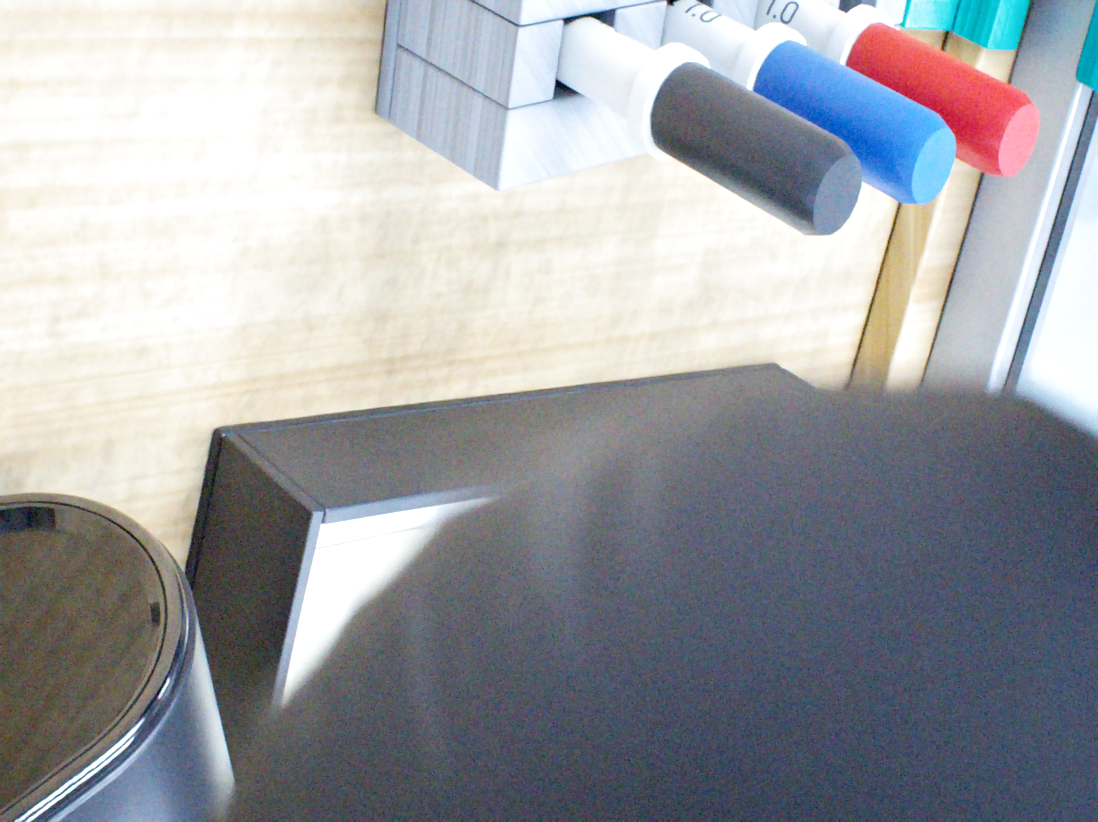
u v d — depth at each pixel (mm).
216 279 352
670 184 433
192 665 300
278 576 355
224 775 318
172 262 343
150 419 354
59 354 333
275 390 373
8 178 312
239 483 361
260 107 344
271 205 354
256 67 339
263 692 360
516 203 400
